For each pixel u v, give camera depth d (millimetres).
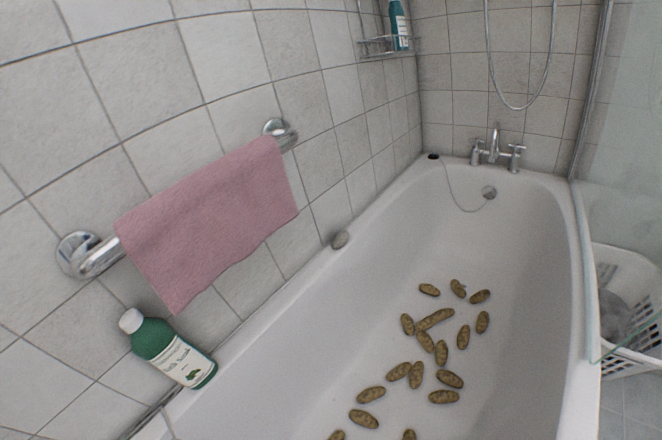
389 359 774
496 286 890
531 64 598
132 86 248
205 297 434
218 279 451
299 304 576
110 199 266
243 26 343
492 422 458
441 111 933
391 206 830
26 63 141
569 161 681
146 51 245
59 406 216
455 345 753
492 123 819
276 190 409
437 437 526
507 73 671
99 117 227
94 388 264
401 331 854
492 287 894
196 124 345
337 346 744
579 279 401
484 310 827
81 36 175
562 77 553
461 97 841
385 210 806
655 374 458
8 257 165
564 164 701
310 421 633
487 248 990
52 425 205
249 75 389
